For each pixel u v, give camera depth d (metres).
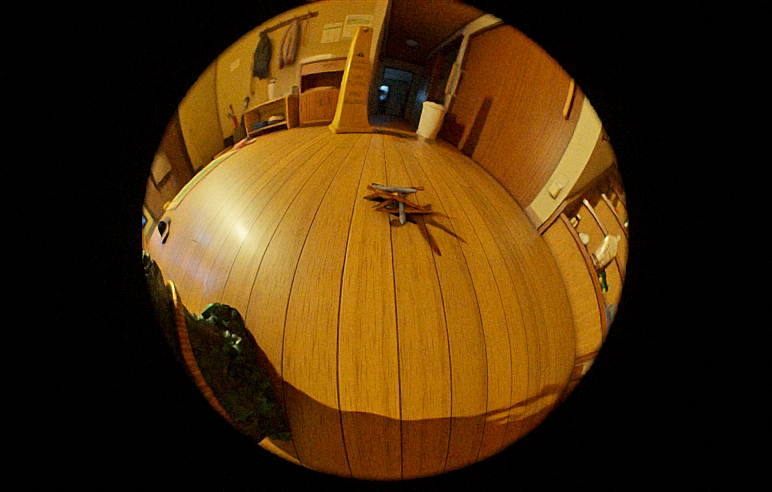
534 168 0.415
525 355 0.097
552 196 0.312
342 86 0.531
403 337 0.138
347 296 0.161
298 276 0.162
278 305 0.129
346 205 0.268
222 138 0.698
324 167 0.366
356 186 0.317
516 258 0.264
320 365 0.097
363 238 0.224
